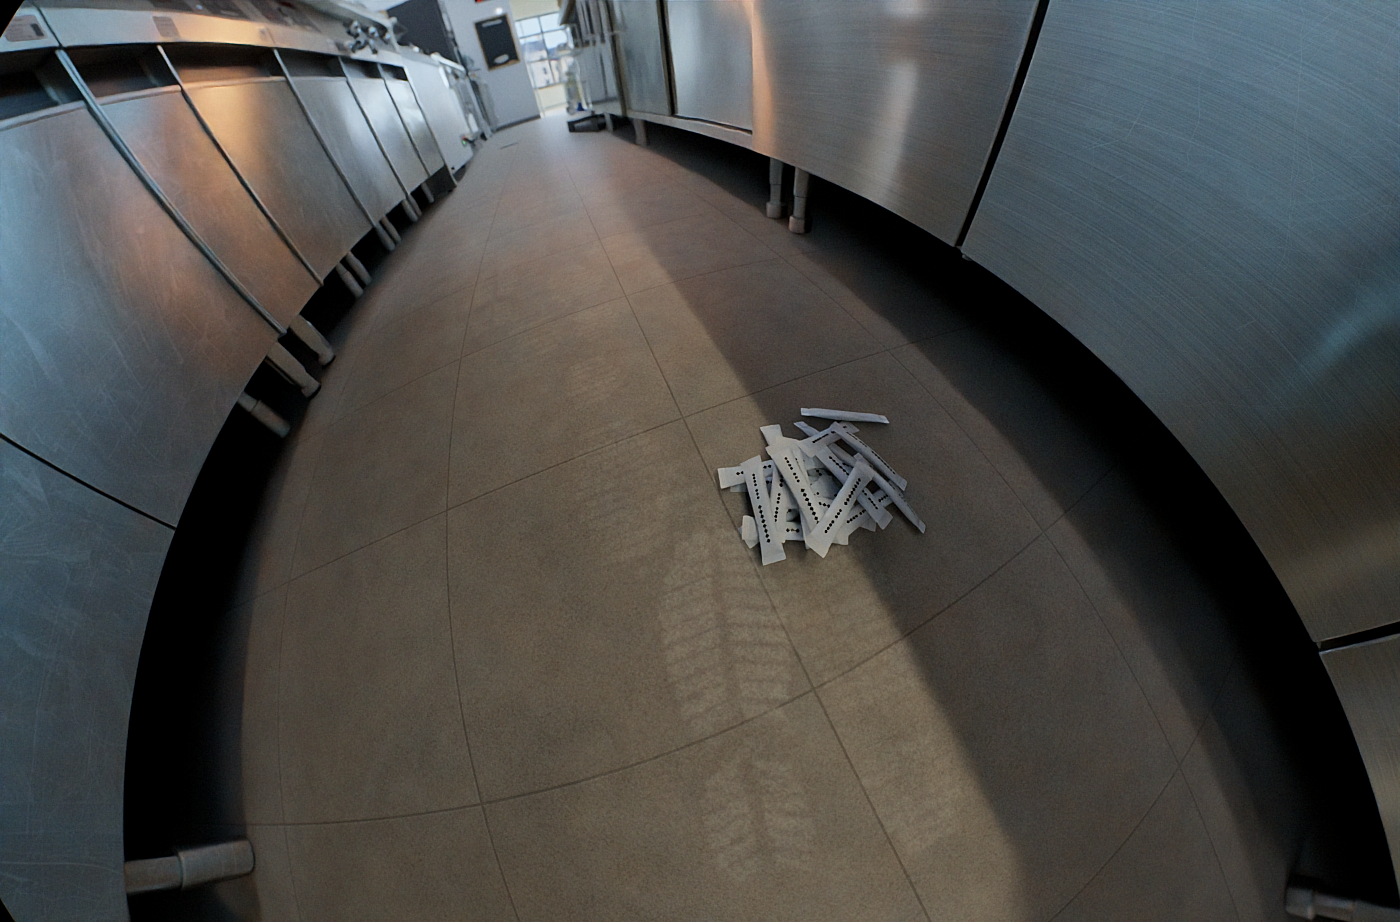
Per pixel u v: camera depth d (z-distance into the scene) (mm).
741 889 163
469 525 326
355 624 265
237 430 470
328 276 948
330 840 147
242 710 194
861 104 285
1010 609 256
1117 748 173
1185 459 320
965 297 514
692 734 227
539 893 156
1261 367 90
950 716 218
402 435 403
